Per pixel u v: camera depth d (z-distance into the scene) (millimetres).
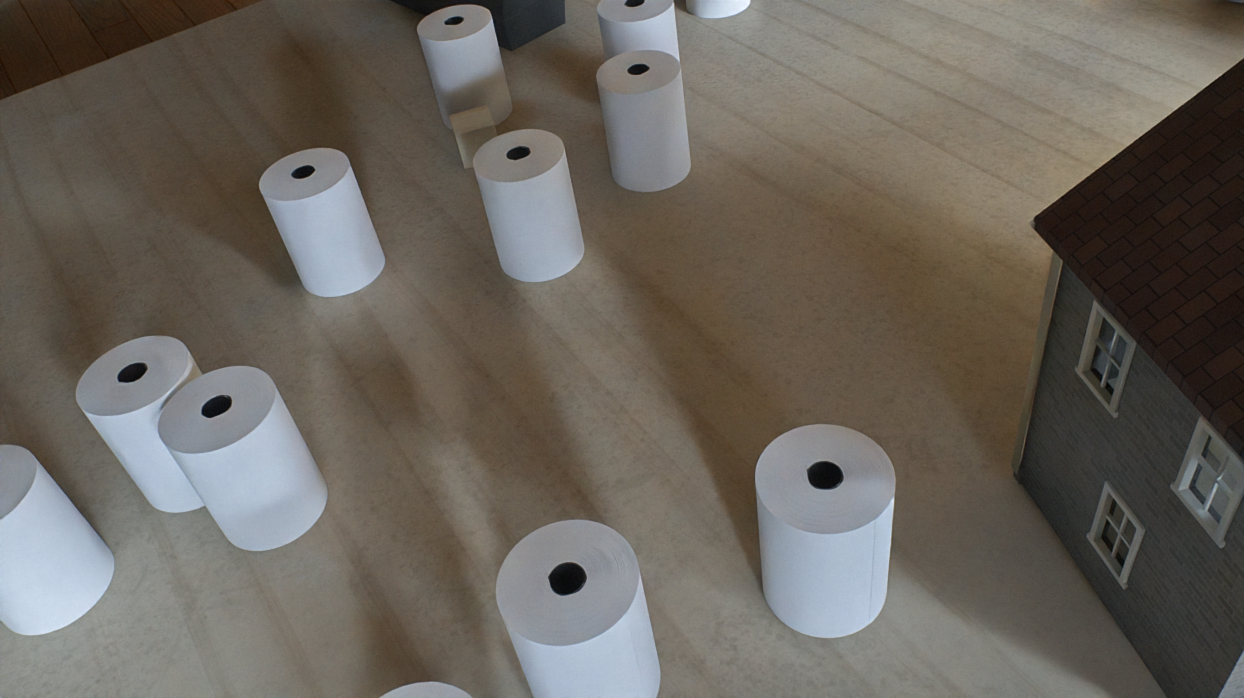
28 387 471
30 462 354
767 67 597
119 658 359
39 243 557
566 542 301
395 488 400
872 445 314
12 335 501
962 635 327
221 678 348
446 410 427
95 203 580
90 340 491
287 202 454
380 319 475
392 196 548
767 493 306
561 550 299
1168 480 275
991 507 360
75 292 520
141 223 559
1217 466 361
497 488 394
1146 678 309
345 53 678
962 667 319
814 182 511
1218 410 236
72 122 654
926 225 476
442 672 340
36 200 590
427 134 590
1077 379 308
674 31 556
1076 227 284
